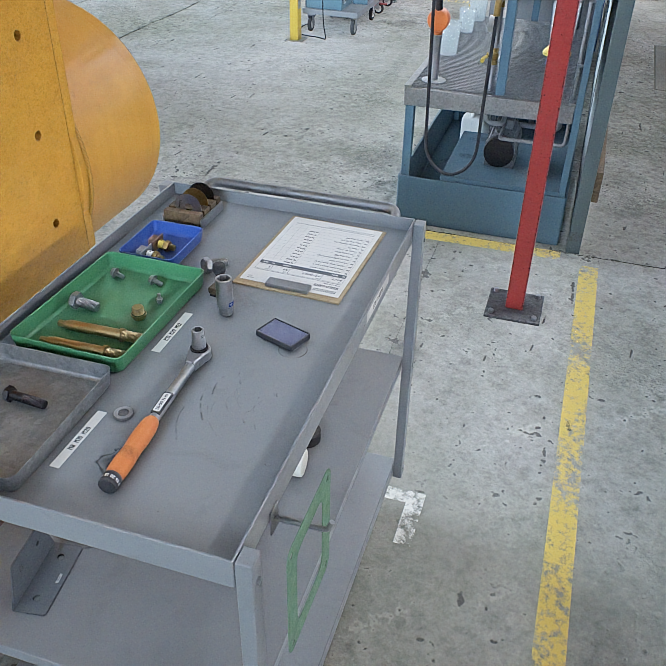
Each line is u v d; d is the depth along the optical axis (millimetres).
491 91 3380
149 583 1376
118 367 1294
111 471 1075
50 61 1762
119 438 1172
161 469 1120
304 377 1303
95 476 1106
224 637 1291
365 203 1825
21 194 1753
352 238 1706
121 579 1382
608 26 4095
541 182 2818
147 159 2239
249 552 962
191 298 1501
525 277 3044
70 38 2002
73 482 1096
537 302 3182
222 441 1170
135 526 1032
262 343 1381
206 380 1292
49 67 1762
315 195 1855
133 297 1493
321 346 1377
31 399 1214
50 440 1126
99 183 2019
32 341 1321
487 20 4470
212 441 1170
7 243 1739
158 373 1305
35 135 1785
